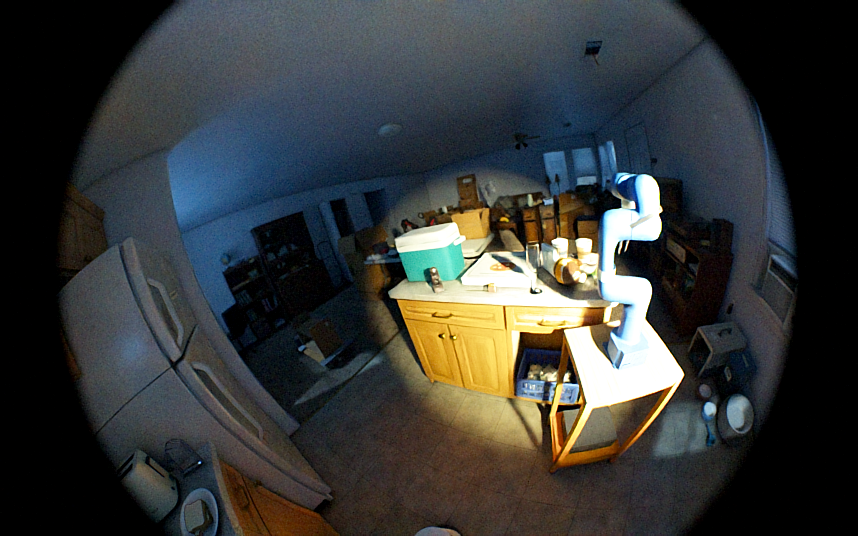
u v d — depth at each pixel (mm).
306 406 1574
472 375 1240
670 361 348
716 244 554
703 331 628
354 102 1414
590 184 4563
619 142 2615
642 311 393
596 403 408
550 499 541
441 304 1098
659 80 686
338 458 1051
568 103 2063
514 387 1199
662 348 405
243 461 448
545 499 553
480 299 925
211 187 1510
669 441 399
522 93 1802
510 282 914
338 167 3383
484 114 2493
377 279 3446
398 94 1501
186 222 1810
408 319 1309
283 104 1005
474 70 1266
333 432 1275
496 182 6554
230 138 1000
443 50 945
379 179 5989
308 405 1579
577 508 424
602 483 474
